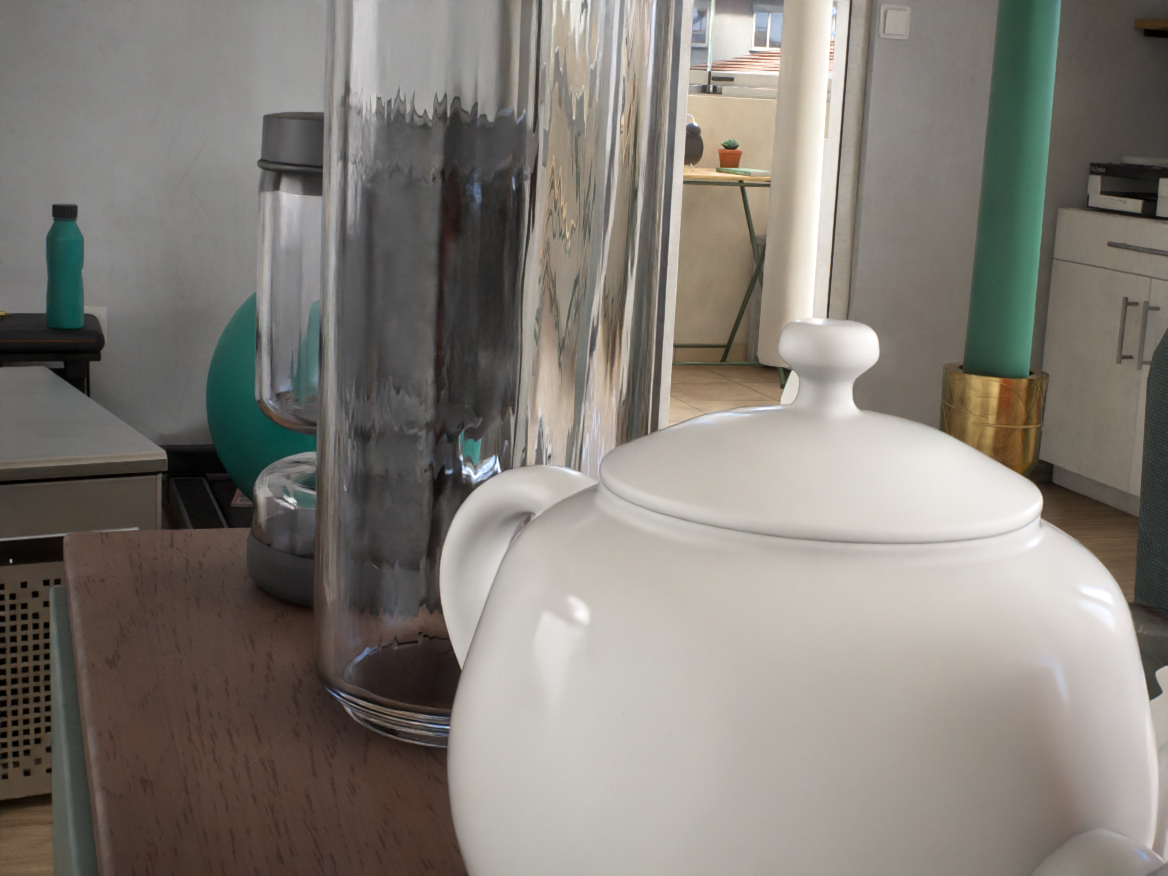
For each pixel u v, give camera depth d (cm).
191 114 377.4
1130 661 31.9
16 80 365.0
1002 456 54.4
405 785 48.4
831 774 28.5
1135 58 445.9
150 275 381.5
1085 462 435.0
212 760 49.4
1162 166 430.0
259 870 42.7
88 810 50.6
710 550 30.8
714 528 30.8
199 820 45.4
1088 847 29.4
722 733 28.9
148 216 378.9
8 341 338.6
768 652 29.0
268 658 58.3
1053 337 447.7
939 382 447.0
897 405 444.6
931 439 33.2
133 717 52.3
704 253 629.8
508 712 31.7
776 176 68.9
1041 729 29.5
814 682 28.7
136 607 63.0
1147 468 83.4
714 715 29.0
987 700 29.1
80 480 220.9
